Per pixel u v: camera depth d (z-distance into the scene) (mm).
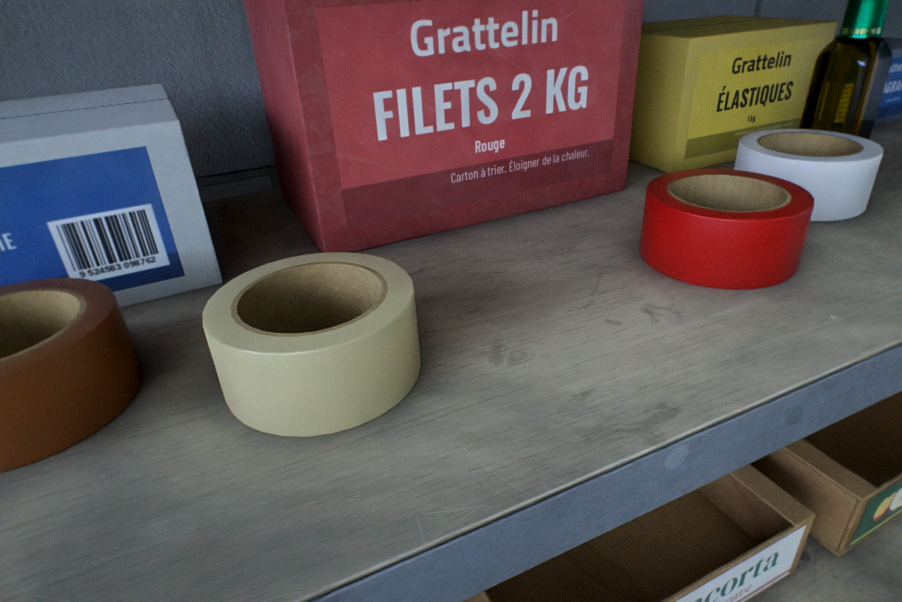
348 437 291
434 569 240
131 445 293
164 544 241
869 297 383
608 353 342
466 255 467
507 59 467
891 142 679
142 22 576
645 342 350
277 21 410
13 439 276
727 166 630
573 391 314
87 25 558
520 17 457
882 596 677
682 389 311
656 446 277
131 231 399
